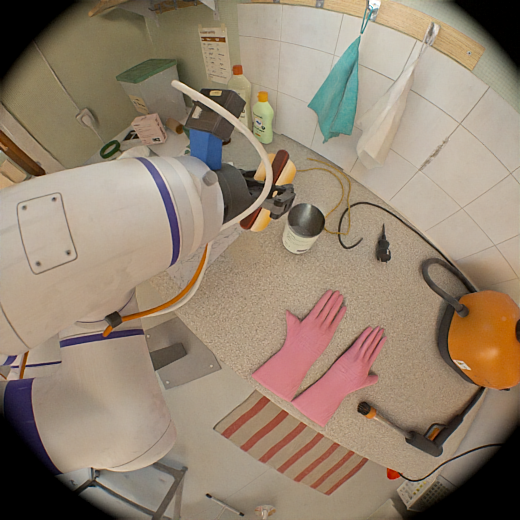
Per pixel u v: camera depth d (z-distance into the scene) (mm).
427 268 391
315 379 334
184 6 288
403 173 387
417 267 420
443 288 397
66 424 63
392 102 253
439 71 166
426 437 249
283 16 242
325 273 416
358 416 296
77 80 392
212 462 814
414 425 270
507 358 164
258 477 772
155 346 1111
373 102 308
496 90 113
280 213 224
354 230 455
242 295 398
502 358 171
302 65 335
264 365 337
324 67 309
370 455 252
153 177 106
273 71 393
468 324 263
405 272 415
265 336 368
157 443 105
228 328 373
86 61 363
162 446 107
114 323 126
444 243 417
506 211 218
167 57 552
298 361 338
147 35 458
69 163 602
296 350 346
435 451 203
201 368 1074
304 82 373
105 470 639
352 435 279
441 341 322
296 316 383
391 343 355
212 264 421
